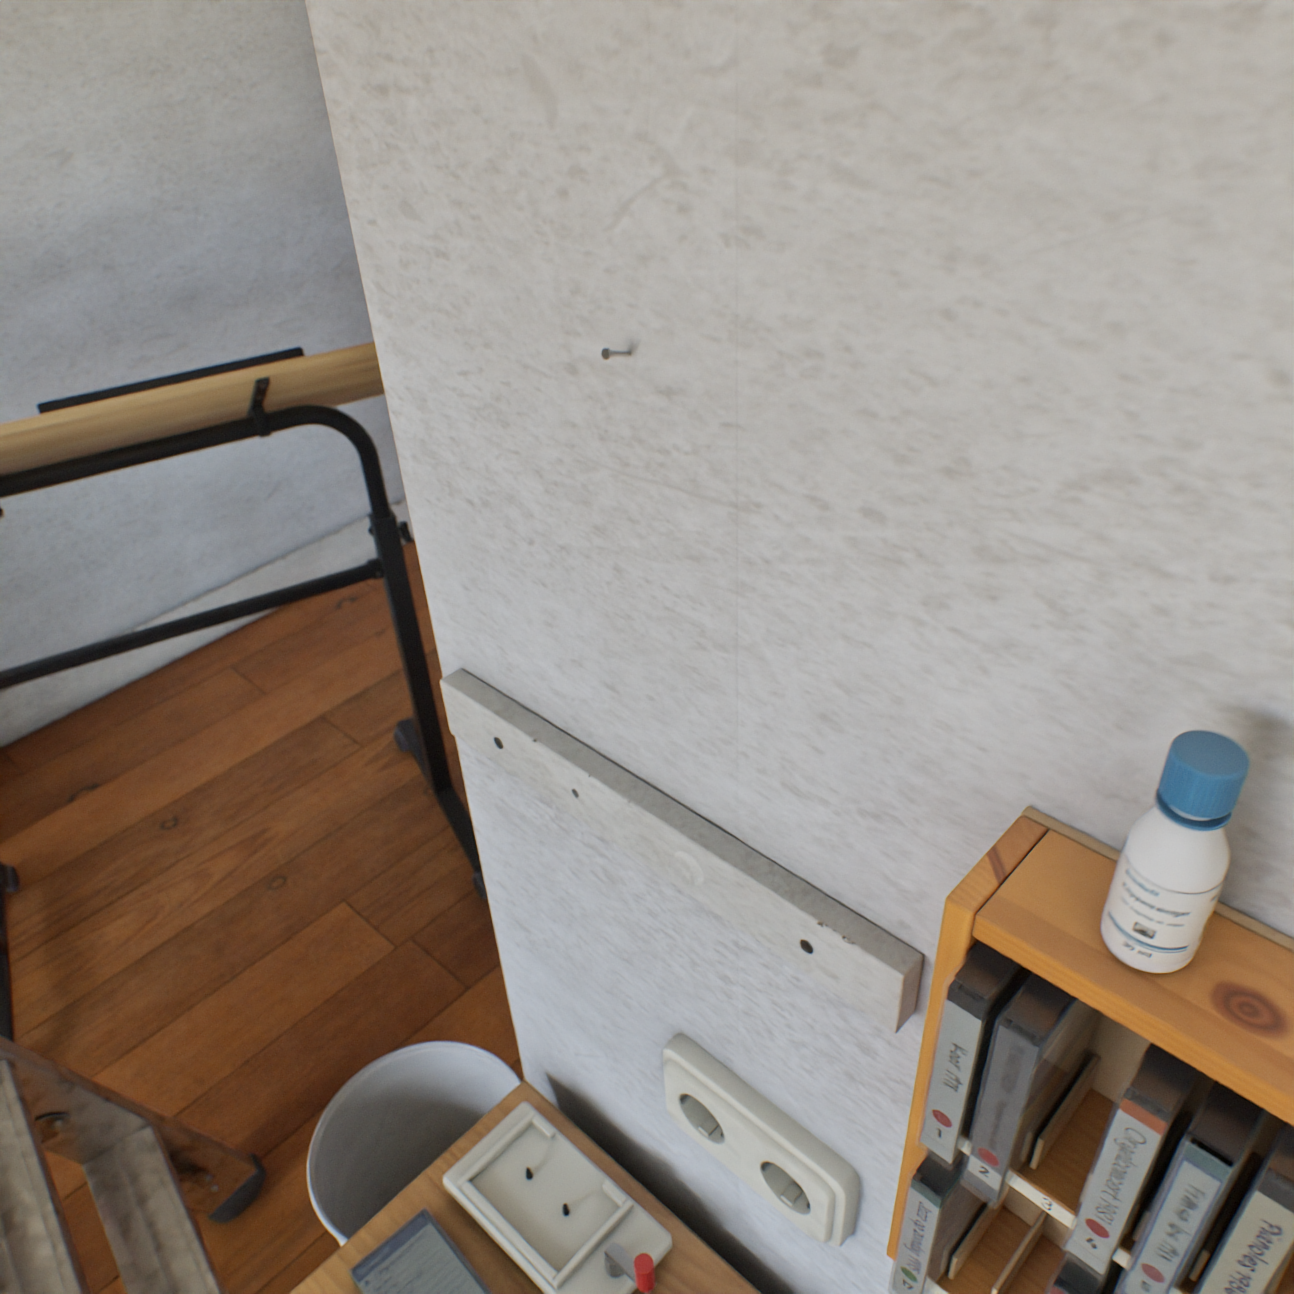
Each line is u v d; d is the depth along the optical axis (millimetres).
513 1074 1281
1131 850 351
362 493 3080
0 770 2517
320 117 2581
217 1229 1660
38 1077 1337
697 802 599
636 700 593
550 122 439
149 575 2706
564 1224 840
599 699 619
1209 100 278
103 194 2304
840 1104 645
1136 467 337
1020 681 407
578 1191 860
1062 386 341
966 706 431
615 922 740
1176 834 337
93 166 2270
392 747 2519
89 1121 1417
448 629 707
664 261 431
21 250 2233
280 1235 1648
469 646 698
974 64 314
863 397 395
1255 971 367
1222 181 285
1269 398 301
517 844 791
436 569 680
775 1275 834
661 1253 824
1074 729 400
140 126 2306
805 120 359
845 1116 647
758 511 460
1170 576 346
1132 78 288
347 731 2571
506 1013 1939
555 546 578
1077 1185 442
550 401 523
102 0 2169
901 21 323
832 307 386
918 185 343
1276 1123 413
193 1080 1862
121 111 2269
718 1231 874
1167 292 307
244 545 2869
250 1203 1677
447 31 455
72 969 2059
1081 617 376
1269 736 348
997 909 392
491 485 593
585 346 487
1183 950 358
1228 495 322
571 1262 810
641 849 629
